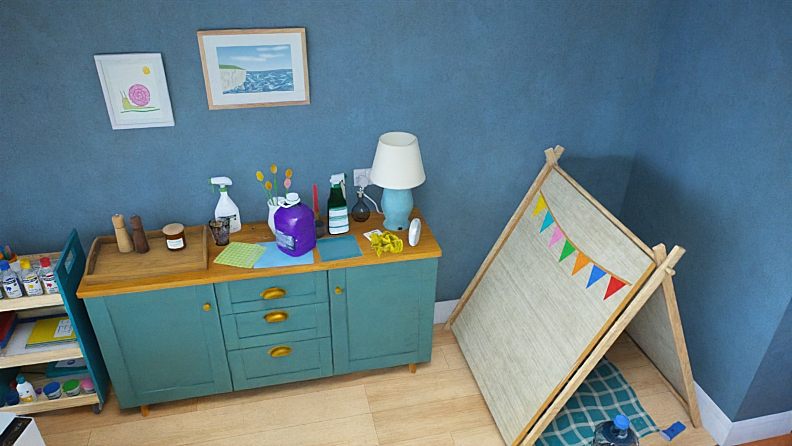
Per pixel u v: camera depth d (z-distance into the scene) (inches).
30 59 86.37
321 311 102.09
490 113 108.74
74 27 85.54
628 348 126.66
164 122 94.91
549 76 107.61
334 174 107.78
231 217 102.82
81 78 89.32
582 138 116.44
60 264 91.73
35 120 90.92
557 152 112.08
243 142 100.55
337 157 106.14
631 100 114.48
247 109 97.74
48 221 99.79
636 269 86.89
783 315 89.52
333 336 105.73
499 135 111.64
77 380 105.61
